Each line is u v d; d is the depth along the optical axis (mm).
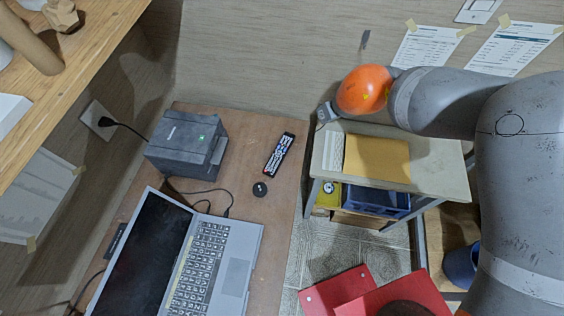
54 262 660
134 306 600
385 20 663
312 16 689
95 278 742
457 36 665
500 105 294
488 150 303
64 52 395
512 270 323
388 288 764
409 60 753
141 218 616
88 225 749
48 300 661
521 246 308
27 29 323
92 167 729
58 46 402
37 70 376
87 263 769
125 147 849
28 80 366
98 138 733
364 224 1486
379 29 687
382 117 999
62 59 387
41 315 649
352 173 901
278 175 905
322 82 894
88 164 714
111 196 822
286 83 931
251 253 758
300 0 657
